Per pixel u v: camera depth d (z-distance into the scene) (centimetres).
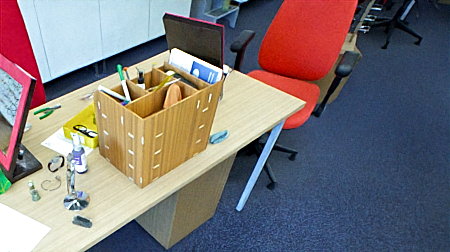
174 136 92.5
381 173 201.5
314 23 159.6
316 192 194.0
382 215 181.2
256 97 129.9
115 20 261.8
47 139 118.4
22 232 92.0
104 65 290.0
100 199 98.8
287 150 206.5
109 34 266.9
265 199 192.3
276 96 129.7
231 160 145.9
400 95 253.5
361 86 263.9
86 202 97.4
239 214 186.0
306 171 205.5
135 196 98.9
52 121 125.5
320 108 168.5
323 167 207.1
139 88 89.6
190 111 89.2
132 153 92.3
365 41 312.8
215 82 88.9
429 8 355.0
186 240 176.3
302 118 159.8
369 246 168.9
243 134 115.5
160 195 98.7
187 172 104.5
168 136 90.5
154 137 86.4
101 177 104.8
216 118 122.2
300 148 219.5
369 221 179.0
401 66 280.8
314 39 162.9
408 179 197.4
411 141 219.1
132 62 306.4
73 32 245.4
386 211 182.8
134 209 95.7
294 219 182.1
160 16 288.3
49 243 89.3
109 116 91.5
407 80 266.5
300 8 159.1
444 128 226.1
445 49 296.3
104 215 94.7
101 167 107.8
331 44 159.7
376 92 257.6
